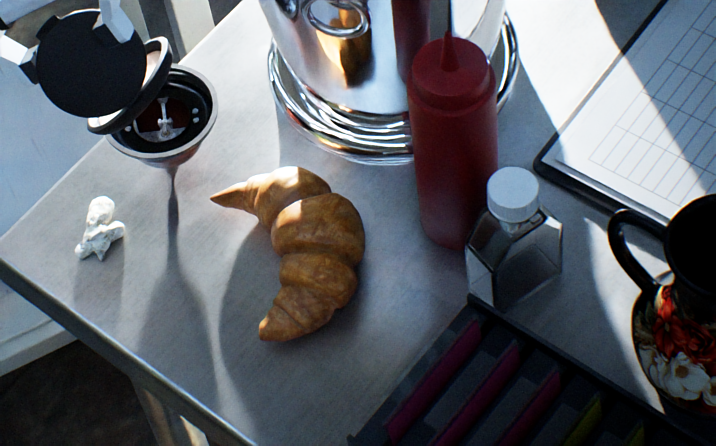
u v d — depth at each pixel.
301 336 1.089
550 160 1.140
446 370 1.019
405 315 1.088
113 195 1.182
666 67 1.172
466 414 0.993
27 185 1.957
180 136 1.146
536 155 1.150
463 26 1.060
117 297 1.129
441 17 1.037
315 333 1.089
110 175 1.194
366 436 1.006
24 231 1.175
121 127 0.999
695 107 1.148
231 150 1.191
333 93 1.123
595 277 1.084
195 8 1.644
